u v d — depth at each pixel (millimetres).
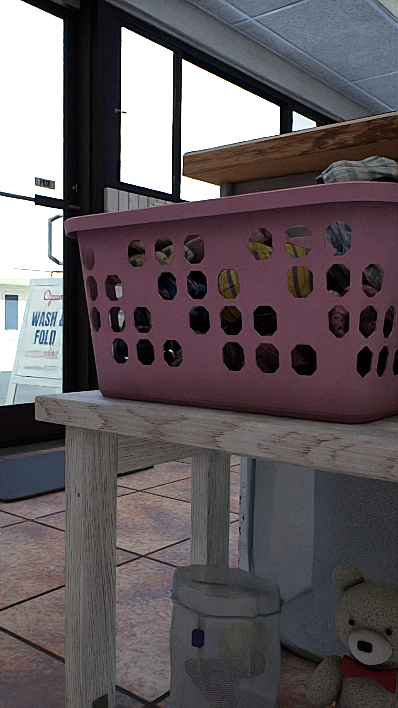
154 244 808
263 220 706
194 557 1120
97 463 903
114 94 3175
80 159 3144
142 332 866
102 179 3119
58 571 1498
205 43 3622
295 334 707
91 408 849
